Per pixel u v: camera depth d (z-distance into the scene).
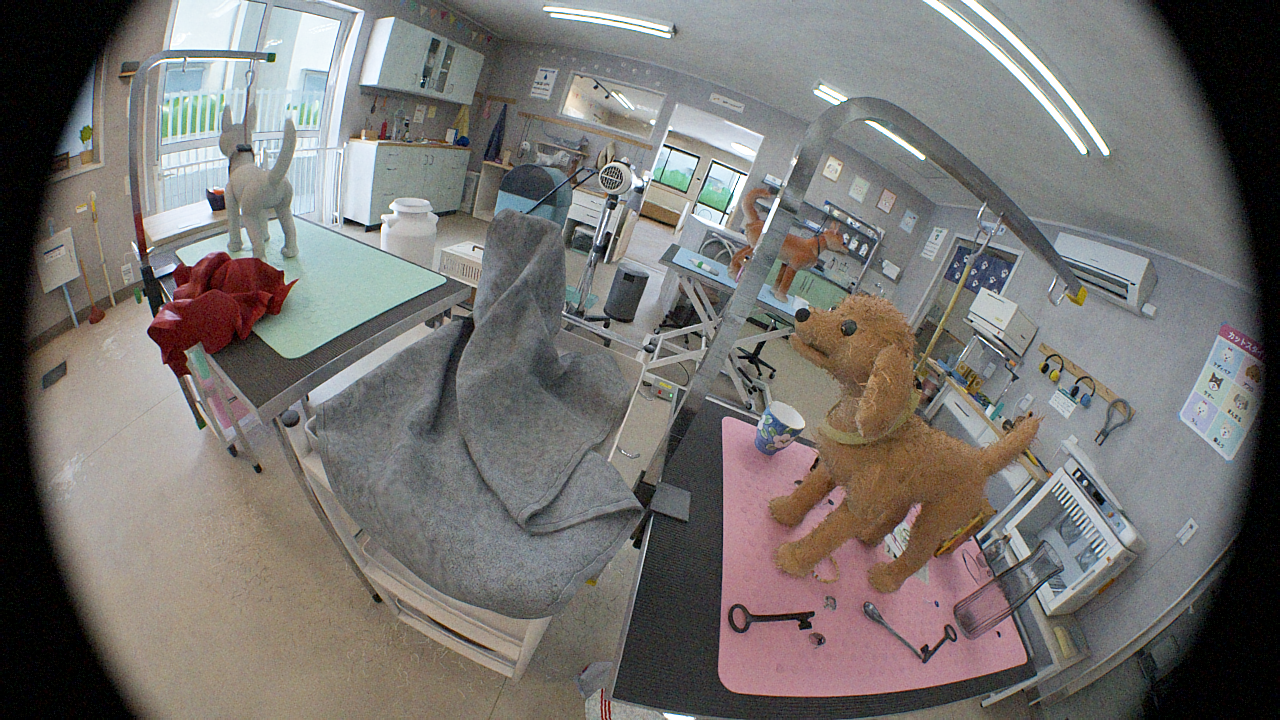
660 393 1.906
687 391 0.360
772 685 0.250
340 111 1.830
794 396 2.590
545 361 0.476
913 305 3.225
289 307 0.367
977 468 0.306
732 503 0.473
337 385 1.135
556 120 3.550
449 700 0.505
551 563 0.244
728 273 1.833
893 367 0.245
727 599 0.336
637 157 3.643
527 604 0.220
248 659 0.287
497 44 3.098
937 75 1.102
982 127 1.226
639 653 0.261
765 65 2.188
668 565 0.359
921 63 1.099
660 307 3.187
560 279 0.525
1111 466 0.725
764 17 1.467
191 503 0.438
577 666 0.704
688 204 8.475
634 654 0.259
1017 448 0.292
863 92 1.819
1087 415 0.981
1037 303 1.551
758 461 0.577
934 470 0.299
